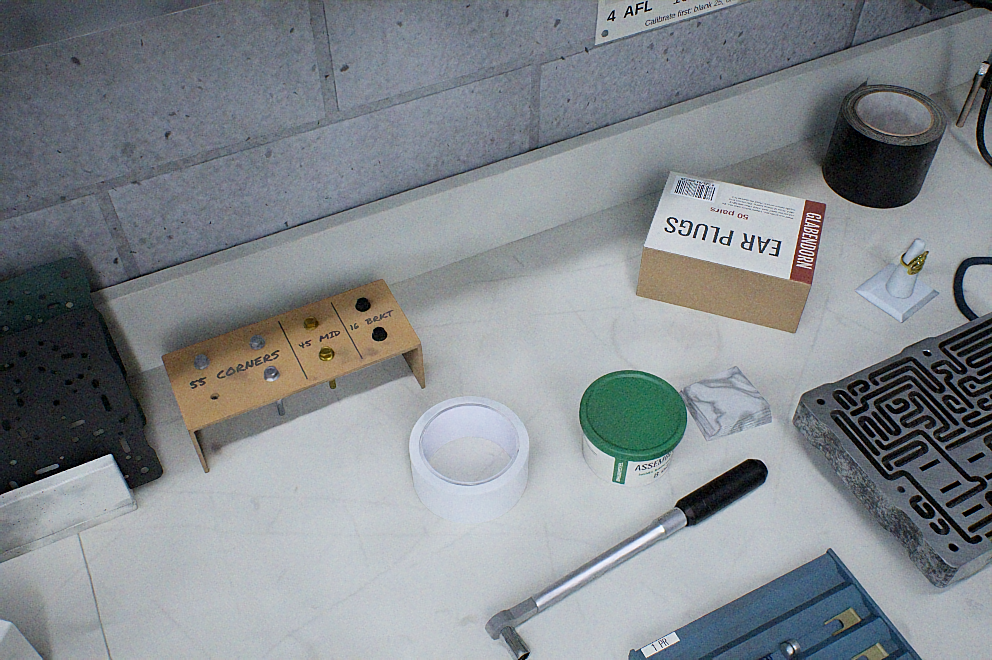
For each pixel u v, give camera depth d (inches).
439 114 36.17
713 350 37.46
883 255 40.88
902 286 38.56
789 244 37.34
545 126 39.06
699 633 29.49
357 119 34.65
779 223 38.12
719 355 37.30
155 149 31.73
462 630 30.04
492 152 38.69
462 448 34.50
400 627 30.11
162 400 35.93
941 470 30.59
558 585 30.24
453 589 30.94
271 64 31.57
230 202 34.53
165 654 29.56
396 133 35.84
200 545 31.99
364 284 39.06
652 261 37.70
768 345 37.62
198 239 34.98
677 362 37.07
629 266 40.48
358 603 30.64
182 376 33.44
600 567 30.70
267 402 32.79
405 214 37.50
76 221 32.23
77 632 30.03
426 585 31.04
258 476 33.74
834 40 43.64
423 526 32.44
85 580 31.17
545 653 29.56
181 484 33.54
